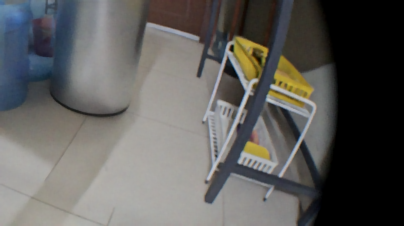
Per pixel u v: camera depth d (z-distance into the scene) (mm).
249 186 766
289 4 406
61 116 1164
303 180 665
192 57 1892
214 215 687
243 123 605
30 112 1183
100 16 970
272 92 607
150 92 1369
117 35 991
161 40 2184
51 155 959
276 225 588
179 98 1326
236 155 629
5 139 1028
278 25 446
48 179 862
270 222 607
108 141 1026
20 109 1201
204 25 2189
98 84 1096
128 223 705
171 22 2362
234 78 1614
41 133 1063
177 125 1116
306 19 820
